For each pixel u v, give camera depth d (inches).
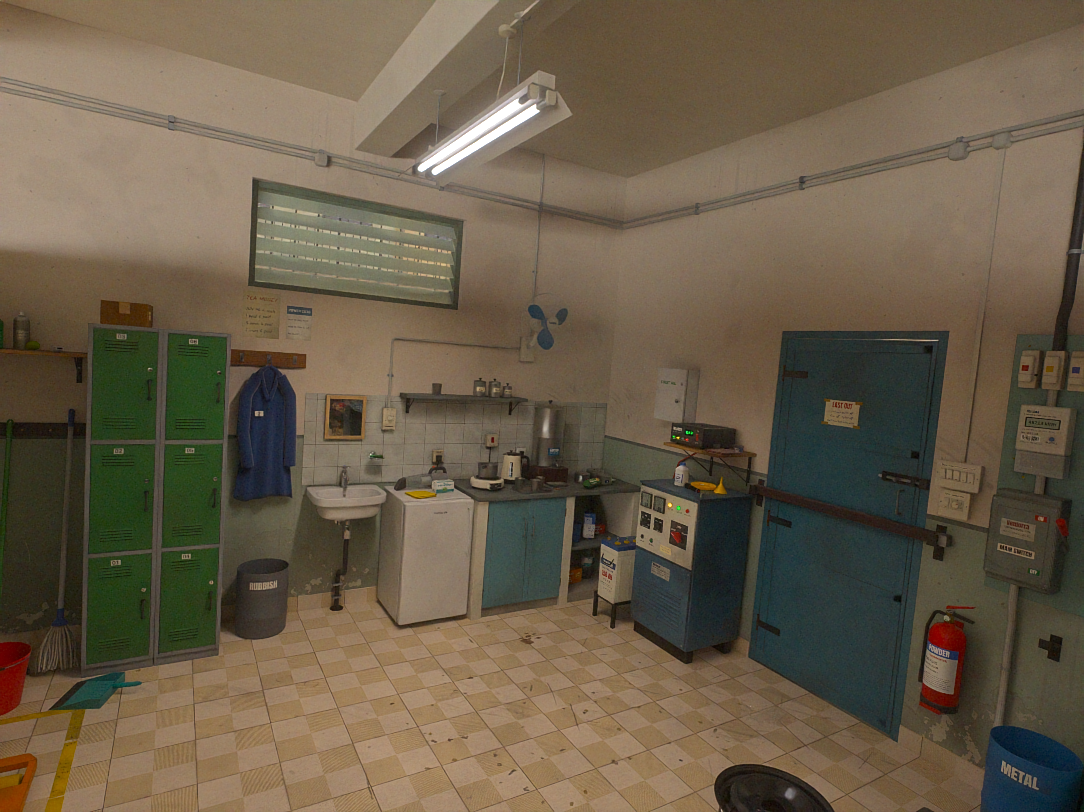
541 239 185.10
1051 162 101.90
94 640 121.40
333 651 139.41
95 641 121.50
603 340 201.00
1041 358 100.61
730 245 161.00
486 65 104.12
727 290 161.46
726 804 90.59
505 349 182.59
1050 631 100.26
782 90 129.99
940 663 108.28
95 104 127.12
